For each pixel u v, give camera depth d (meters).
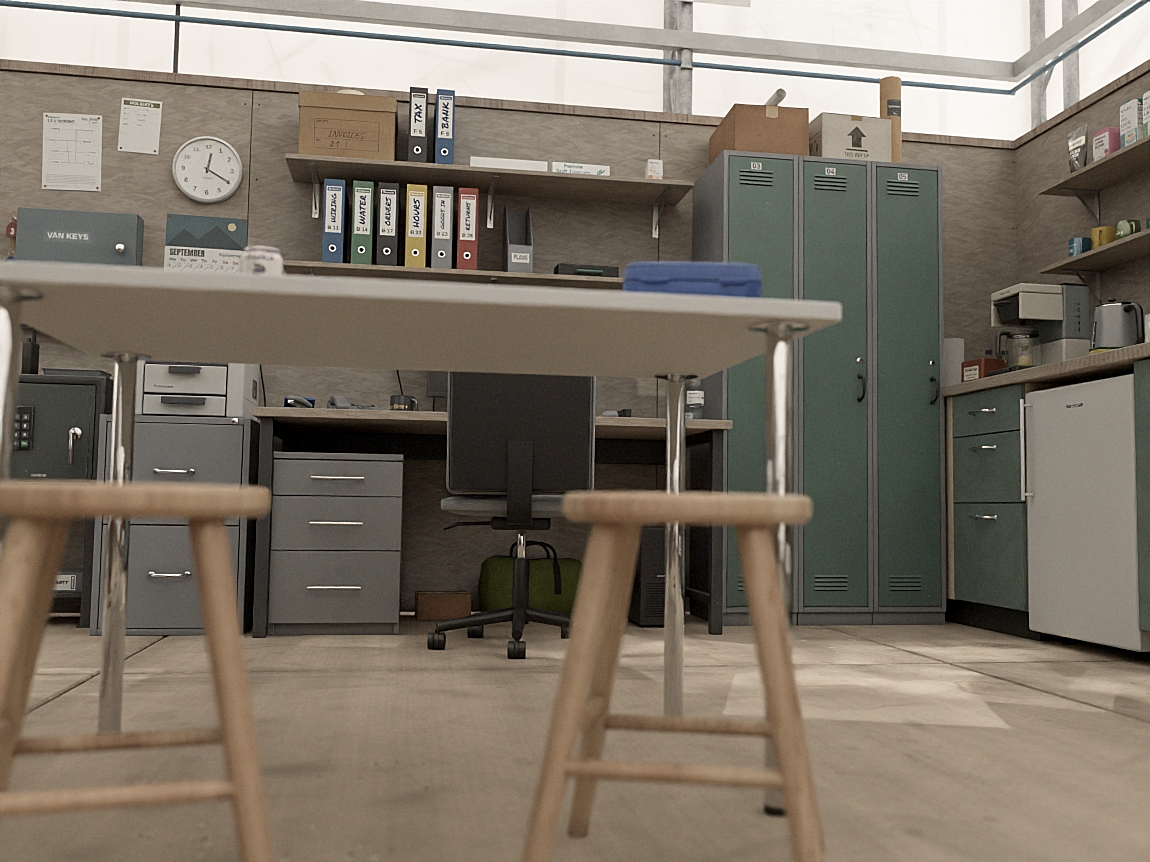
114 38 4.504
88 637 3.351
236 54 4.587
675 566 2.124
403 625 3.805
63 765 1.735
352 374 4.189
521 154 4.368
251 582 3.623
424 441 4.156
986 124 5.194
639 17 4.920
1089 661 3.141
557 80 4.830
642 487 4.363
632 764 1.120
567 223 4.383
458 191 4.303
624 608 1.354
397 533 3.530
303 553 3.473
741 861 1.309
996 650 3.346
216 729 1.263
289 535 3.470
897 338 4.119
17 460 3.603
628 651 3.202
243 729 1.037
